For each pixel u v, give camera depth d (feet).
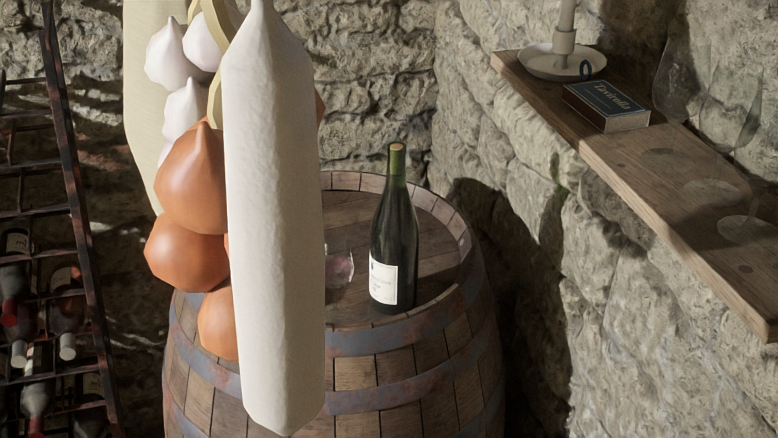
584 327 5.398
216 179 1.802
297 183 1.419
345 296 5.270
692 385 4.316
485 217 6.716
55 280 6.938
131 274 7.677
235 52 1.342
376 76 7.370
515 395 6.528
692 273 4.192
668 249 4.346
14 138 6.320
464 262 5.486
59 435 8.191
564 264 5.528
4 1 6.324
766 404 3.749
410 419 5.105
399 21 7.185
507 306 6.532
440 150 7.569
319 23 6.978
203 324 2.087
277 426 1.653
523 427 6.393
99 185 7.199
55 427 8.135
